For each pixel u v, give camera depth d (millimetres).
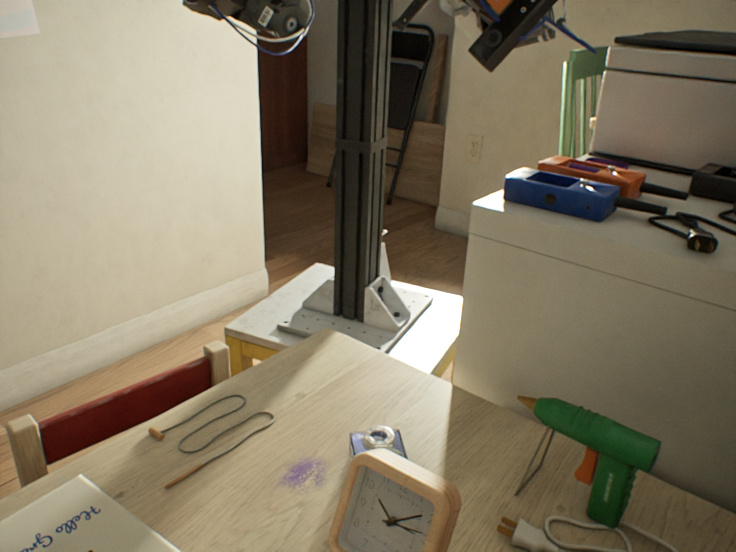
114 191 1665
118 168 1654
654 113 915
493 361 811
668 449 696
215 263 2011
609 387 718
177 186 1813
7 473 1401
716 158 882
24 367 1611
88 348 1736
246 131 1950
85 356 1736
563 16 866
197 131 1810
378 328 1075
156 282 1855
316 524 608
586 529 615
